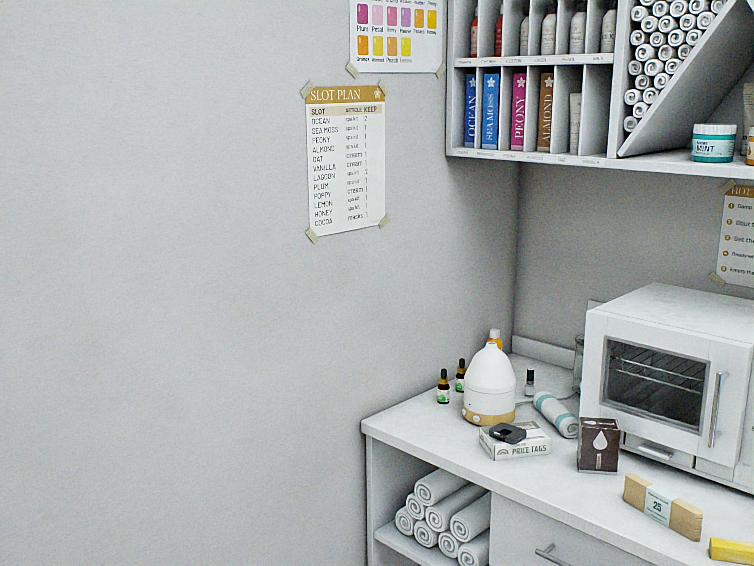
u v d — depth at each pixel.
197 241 1.252
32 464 1.115
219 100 1.233
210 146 1.237
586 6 1.409
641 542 1.190
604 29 1.384
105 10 1.072
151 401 1.243
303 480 1.537
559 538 1.316
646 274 1.717
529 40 1.474
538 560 1.360
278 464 1.478
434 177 1.664
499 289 1.932
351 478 1.645
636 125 1.366
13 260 1.042
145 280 1.195
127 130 1.128
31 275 1.064
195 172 1.225
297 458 1.513
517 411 1.661
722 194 1.564
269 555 1.506
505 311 1.971
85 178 1.095
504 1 1.497
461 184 1.739
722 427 1.287
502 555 1.420
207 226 1.260
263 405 1.422
